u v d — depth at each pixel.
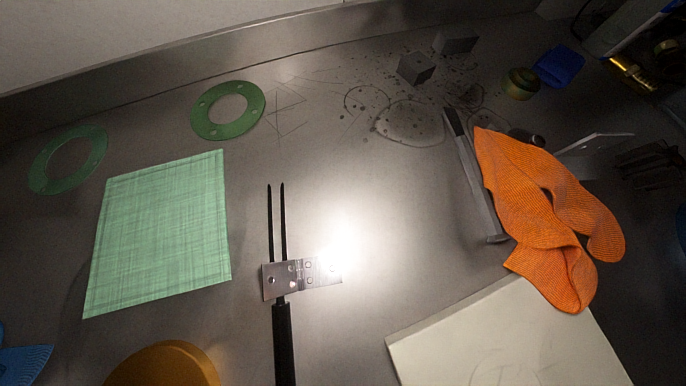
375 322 0.175
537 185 0.205
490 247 0.204
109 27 0.204
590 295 0.153
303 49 0.318
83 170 0.226
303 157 0.242
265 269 0.161
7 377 0.141
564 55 0.306
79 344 0.156
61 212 0.205
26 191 0.213
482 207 0.211
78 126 0.254
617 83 0.328
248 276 0.188
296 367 0.159
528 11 0.418
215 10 0.236
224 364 0.158
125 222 0.200
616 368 0.143
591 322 0.158
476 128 0.255
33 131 0.243
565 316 0.160
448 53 0.330
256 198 0.220
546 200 0.212
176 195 0.214
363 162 0.241
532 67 0.315
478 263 0.197
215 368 0.156
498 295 0.167
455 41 0.309
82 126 0.254
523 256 0.186
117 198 0.210
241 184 0.226
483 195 0.211
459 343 0.152
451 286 0.188
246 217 0.211
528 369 0.144
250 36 0.267
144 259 0.186
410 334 0.157
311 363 0.161
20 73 0.200
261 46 0.286
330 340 0.168
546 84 0.315
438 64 0.321
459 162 0.245
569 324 0.157
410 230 0.210
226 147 0.245
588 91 0.314
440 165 0.243
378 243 0.204
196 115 0.262
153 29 0.224
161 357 0.147
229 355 0.161
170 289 0.176
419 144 0.254
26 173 0.223
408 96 0.287
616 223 0.213
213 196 0.215
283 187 0.218
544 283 0.168
